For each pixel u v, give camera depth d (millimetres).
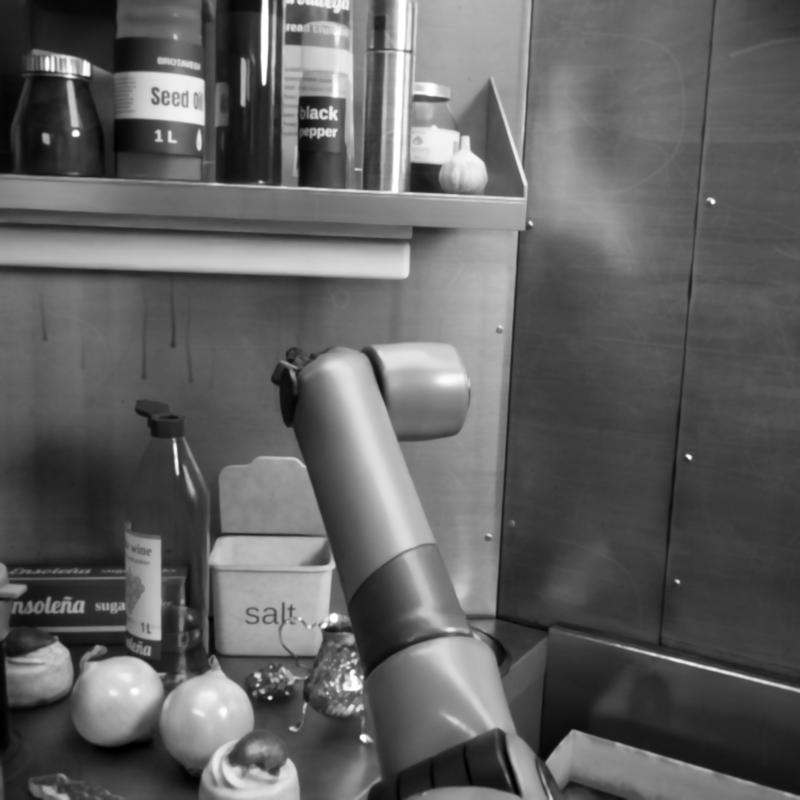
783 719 1044
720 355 1046
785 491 1030
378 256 988
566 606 1173
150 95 889
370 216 923
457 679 520
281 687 984
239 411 1141
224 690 846
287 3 1018
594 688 1146
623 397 1108
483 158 1127
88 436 1125
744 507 1053
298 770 859
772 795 1025
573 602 1168
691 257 1053
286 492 1119
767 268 1013
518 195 960
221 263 971
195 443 1141
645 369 1092
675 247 1060
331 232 971
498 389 1174
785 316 1010
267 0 1027
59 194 887
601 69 1076
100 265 958
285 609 1067
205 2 963
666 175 1056
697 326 1055
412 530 604
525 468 1178
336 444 652
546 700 1179
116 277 1100
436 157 1020
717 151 1023
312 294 1129
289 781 776
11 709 944
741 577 1064
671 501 1096
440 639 541
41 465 1124
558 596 1177
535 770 463
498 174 1055
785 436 1024
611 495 1129
